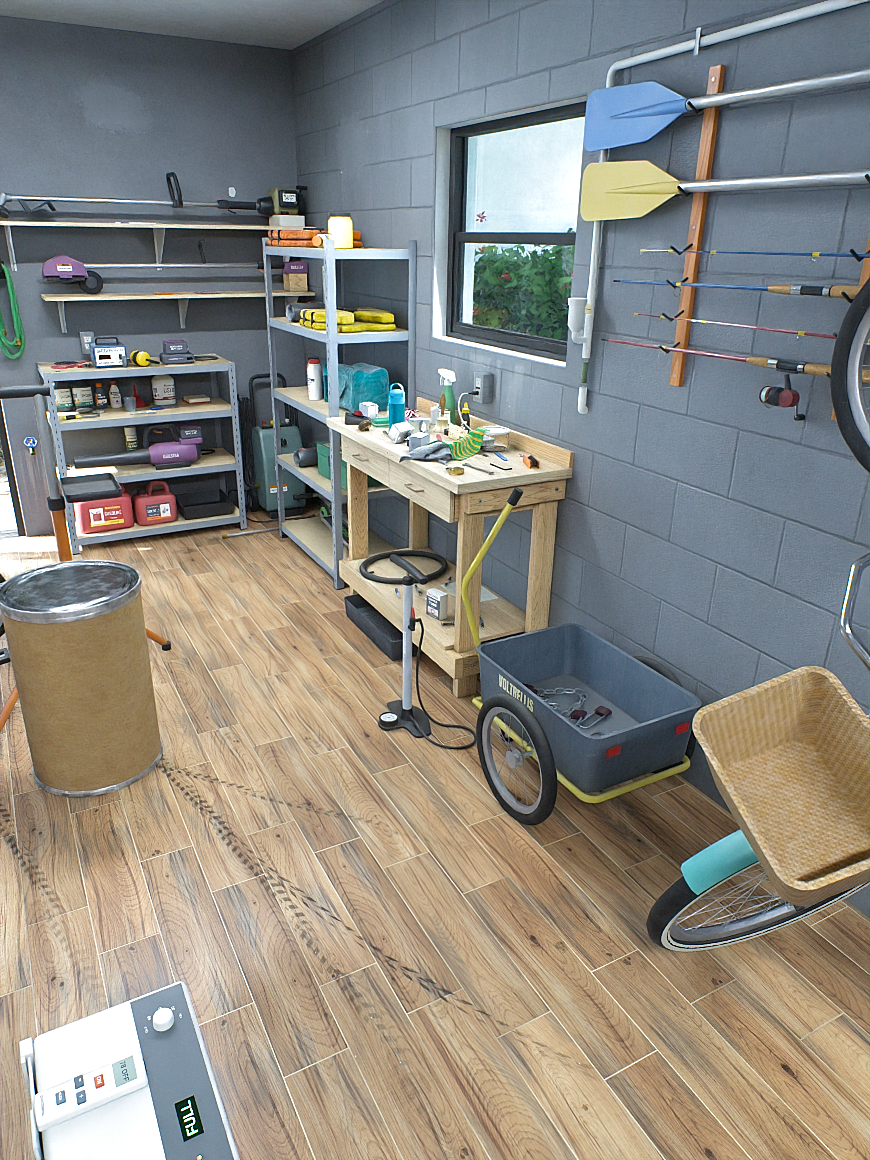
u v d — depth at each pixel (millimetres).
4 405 4515
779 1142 1633
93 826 2476
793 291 1977
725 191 2188
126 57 4223
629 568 2794
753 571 2324
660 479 2589
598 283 2687
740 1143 1630
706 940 2032
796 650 2239
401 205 3768
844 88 1856
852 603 1514
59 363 4469
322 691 3225
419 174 3578
